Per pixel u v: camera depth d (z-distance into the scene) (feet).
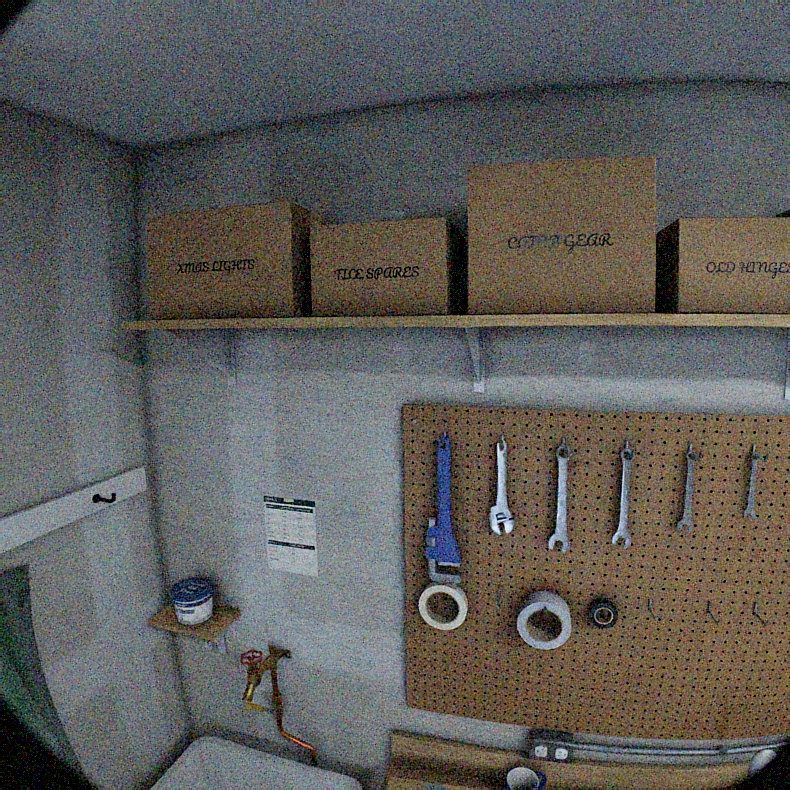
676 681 3.123
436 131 3.269
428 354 3.447
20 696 2.350
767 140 2.725
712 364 2.962
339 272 2.768
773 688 2.934
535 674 3.394
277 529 3.934
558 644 3.121
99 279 3.641
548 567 3.290
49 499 3.199
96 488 3.569
